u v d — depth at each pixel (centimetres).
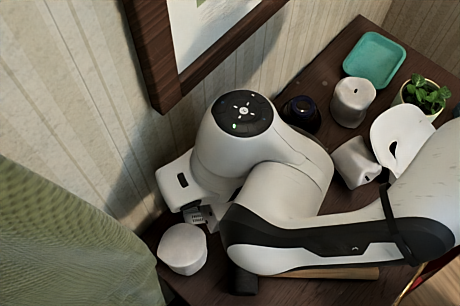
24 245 16.7
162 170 62.9
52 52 35.9
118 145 54.0
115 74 44.5
